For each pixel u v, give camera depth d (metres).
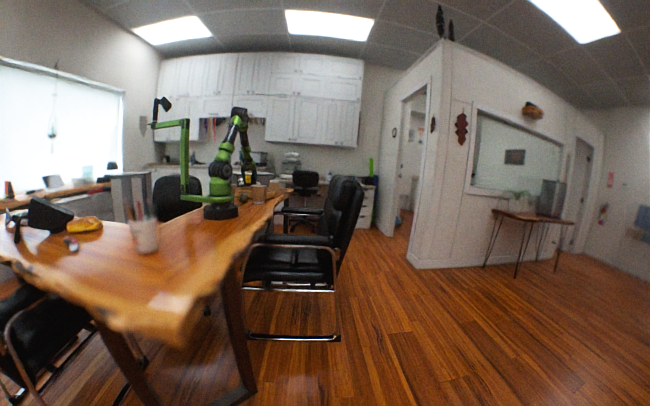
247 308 1.345
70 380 0.380
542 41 1.533
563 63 1.703
